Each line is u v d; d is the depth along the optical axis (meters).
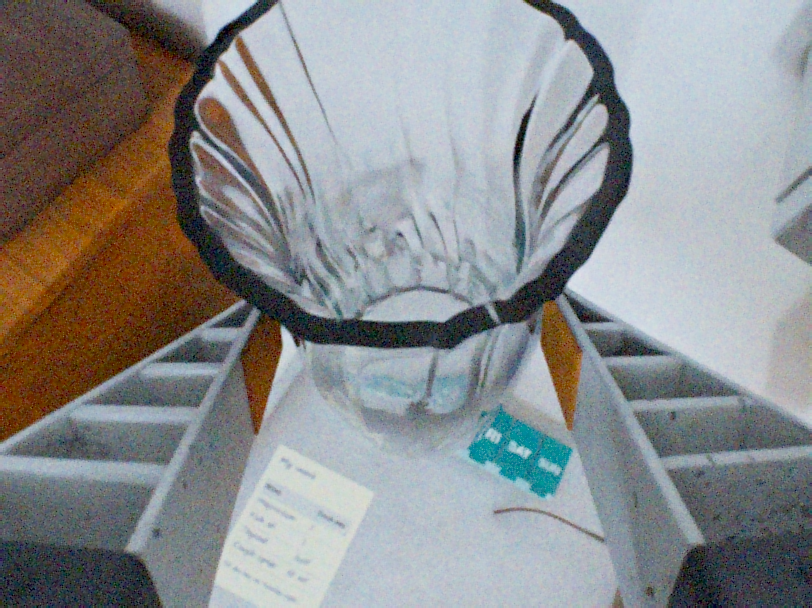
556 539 0.521
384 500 0.515
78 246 0.462
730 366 0.522
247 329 0.117
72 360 0.555
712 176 0.385
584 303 0.127
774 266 0.412
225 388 0.099
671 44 0.331
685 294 0.486
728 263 0.435
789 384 0.496
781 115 0.325
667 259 0.467
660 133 0.383
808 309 0.422
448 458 0.538
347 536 0.497
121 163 0.499
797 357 0.466
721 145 0.364
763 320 0.458
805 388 0.488
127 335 0.631
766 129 0.337
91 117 0.457
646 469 0.078
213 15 0.523
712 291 0.466
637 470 0.081
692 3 0.305
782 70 0.304
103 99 0.456
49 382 0.536
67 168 0.467
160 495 0.073
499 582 0.499
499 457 0.515
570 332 0.116
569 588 0.504
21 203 0.443
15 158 0.411
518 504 0.530
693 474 0.078
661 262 0.473
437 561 0.499
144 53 0.554
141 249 0.568
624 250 0.486
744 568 0.060
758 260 0.416
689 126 0.367
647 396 0.106
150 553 0.066
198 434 0.085
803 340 0.448
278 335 0.136
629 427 0.085
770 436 0.089
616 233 0.477
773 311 0.444
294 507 0.500
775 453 0.078
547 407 0.572
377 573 0.488
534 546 0.516
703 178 0.391
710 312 0.485
